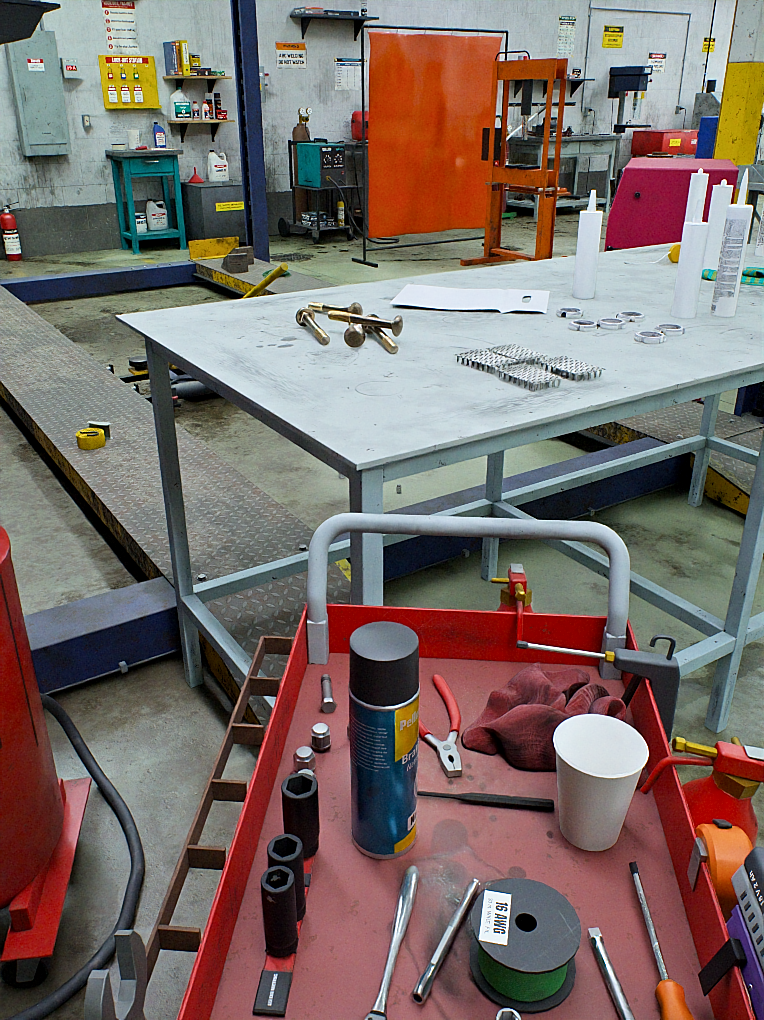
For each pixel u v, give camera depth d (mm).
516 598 1088
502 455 2493
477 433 1230
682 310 1848
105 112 7966
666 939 759
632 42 11002
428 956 745
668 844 849
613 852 846
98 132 7995
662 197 3715
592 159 11339
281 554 2457
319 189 8374
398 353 1612
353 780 819
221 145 8651
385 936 762
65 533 2962
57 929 1421
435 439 1209
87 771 1918
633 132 11432
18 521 3047
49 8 992
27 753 1379
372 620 1122
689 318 1853
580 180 11357
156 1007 1421
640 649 2331
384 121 7220
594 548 2850
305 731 1008
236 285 6203
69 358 4300
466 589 2617
